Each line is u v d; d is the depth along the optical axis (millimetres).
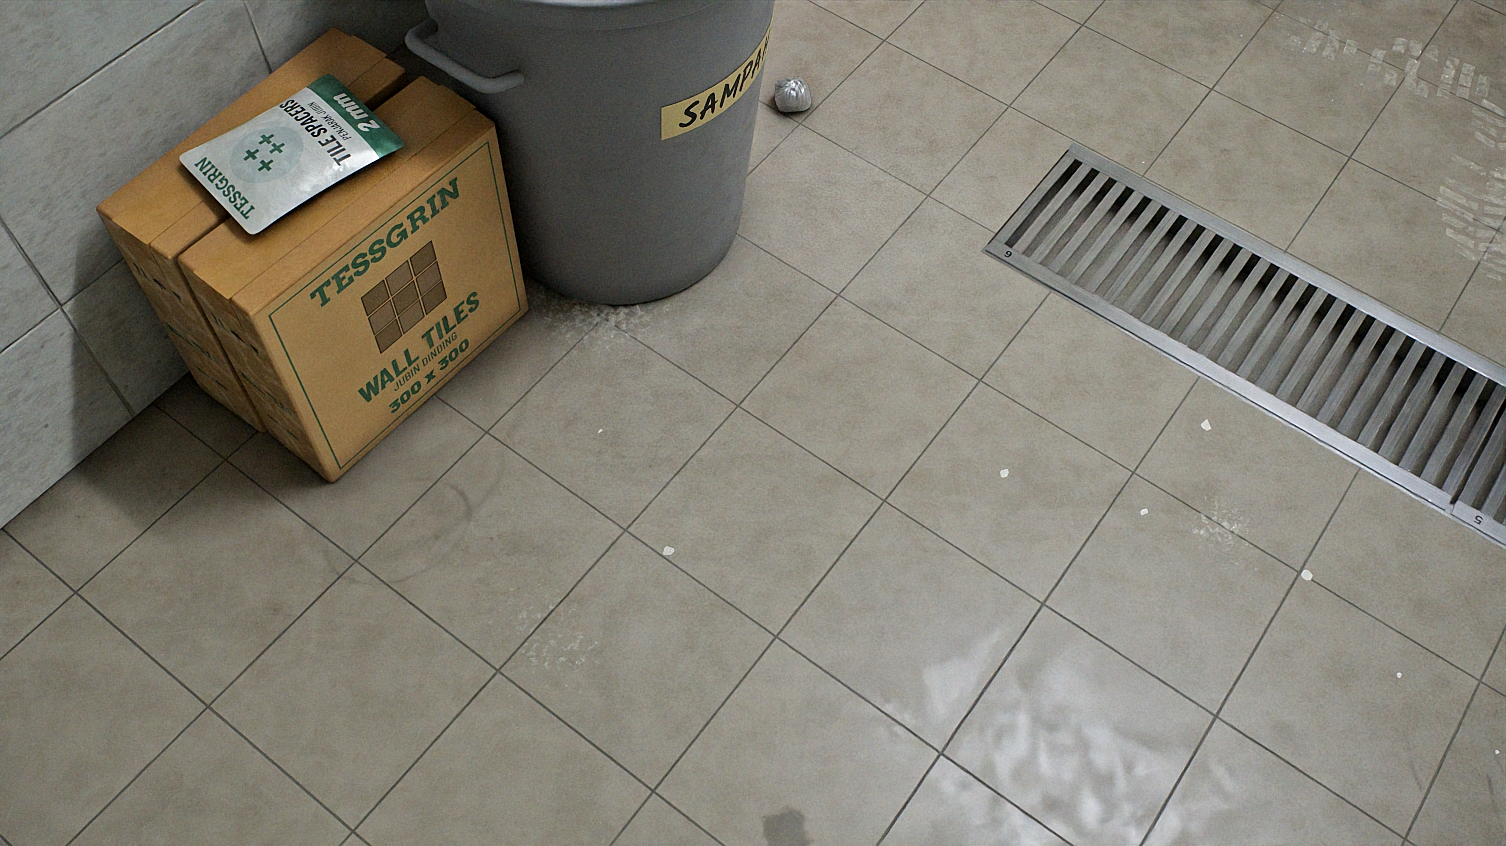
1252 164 1723
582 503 1433
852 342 1555
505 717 1305
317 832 1242
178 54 1252
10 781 1258
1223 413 1518
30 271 1246
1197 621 1381
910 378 1531
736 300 1583
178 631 1342
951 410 1509
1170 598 1394
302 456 1430
